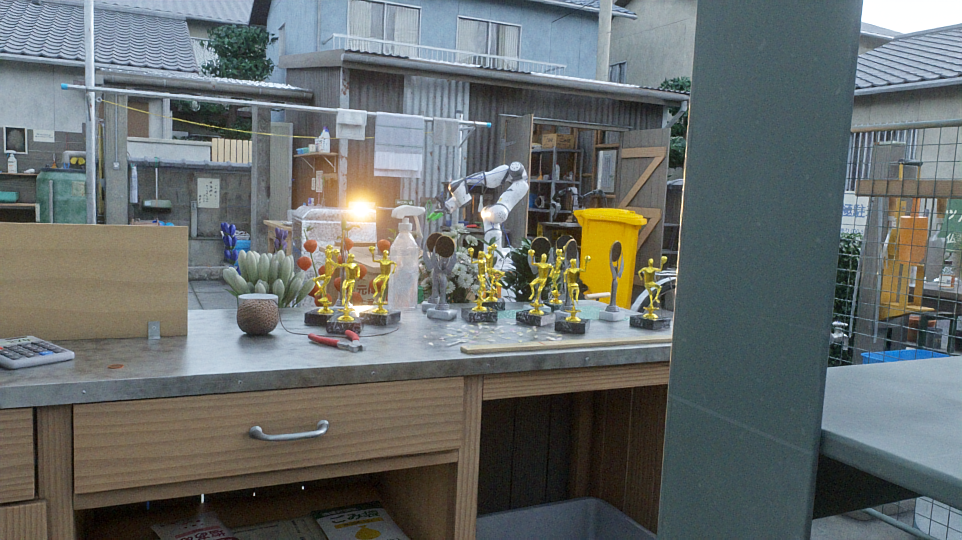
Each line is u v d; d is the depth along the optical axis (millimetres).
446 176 7290
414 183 7147
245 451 1178
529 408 2082
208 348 1308
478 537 1773
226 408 1157
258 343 1367
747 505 116
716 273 122
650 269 1731
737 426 118
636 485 1942
